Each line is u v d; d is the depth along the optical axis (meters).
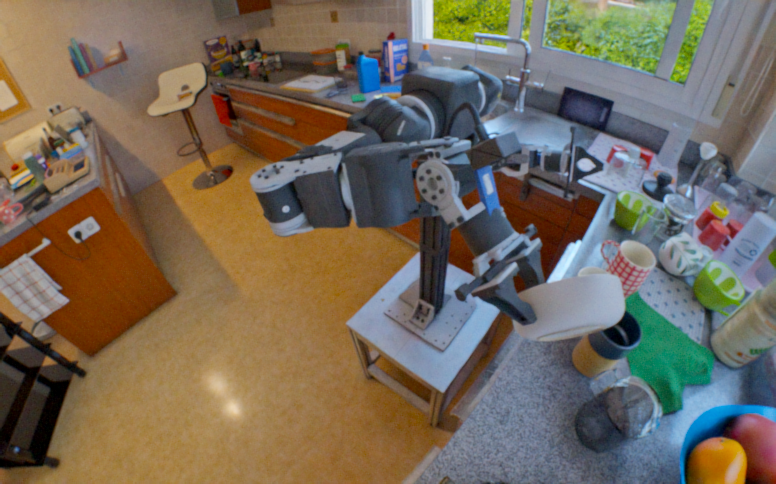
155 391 1.289
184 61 2.529
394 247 1.976
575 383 0.485
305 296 1.725
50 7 1.452
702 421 0.305
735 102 0.803
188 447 1.109
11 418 0.828
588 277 0.319
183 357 1.438
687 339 0.483
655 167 1.004
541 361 0.522
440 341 0.975
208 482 1.011
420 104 0.486
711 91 0.846
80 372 1.277
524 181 1.084
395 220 0.359
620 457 0.383
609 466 0.377
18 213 0.969
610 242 0.621
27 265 0.965
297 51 2.479
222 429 1.182
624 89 1.095
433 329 1.008
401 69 1.777
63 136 1.482
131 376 1.337
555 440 0.420
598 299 0.310
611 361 0.433
